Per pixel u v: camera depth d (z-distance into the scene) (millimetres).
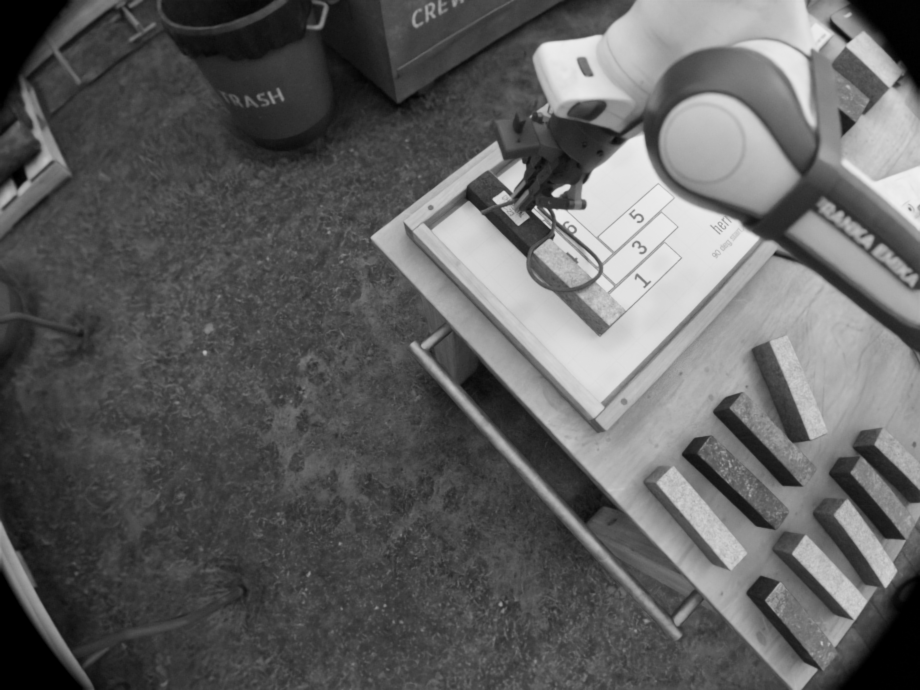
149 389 1400
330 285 1498
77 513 1284
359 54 1560
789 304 580
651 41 315
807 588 479
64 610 1182
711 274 578
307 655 1187
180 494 1309
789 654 458
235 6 1391
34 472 1317
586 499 1301
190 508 1298
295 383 1407
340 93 1729
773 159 237
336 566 1258
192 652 1179
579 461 526
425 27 1409
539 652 1193
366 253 1532
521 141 418
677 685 1158
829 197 231
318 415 1366
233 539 1275
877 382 549
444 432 1363
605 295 527
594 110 361
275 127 1511
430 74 1606
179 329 1457
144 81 1812
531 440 1357
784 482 504
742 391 547
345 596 1236
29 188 1550
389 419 1375
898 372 553
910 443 525
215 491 1314
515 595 1238
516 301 568
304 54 1331
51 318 1468
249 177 1622
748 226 272
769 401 543
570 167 454
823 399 543
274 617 1216
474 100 1715
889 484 511
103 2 1851
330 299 1486
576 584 1244
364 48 1497
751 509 477
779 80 222
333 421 1373
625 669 1176
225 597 1141
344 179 1616
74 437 1351
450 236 593
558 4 1875
